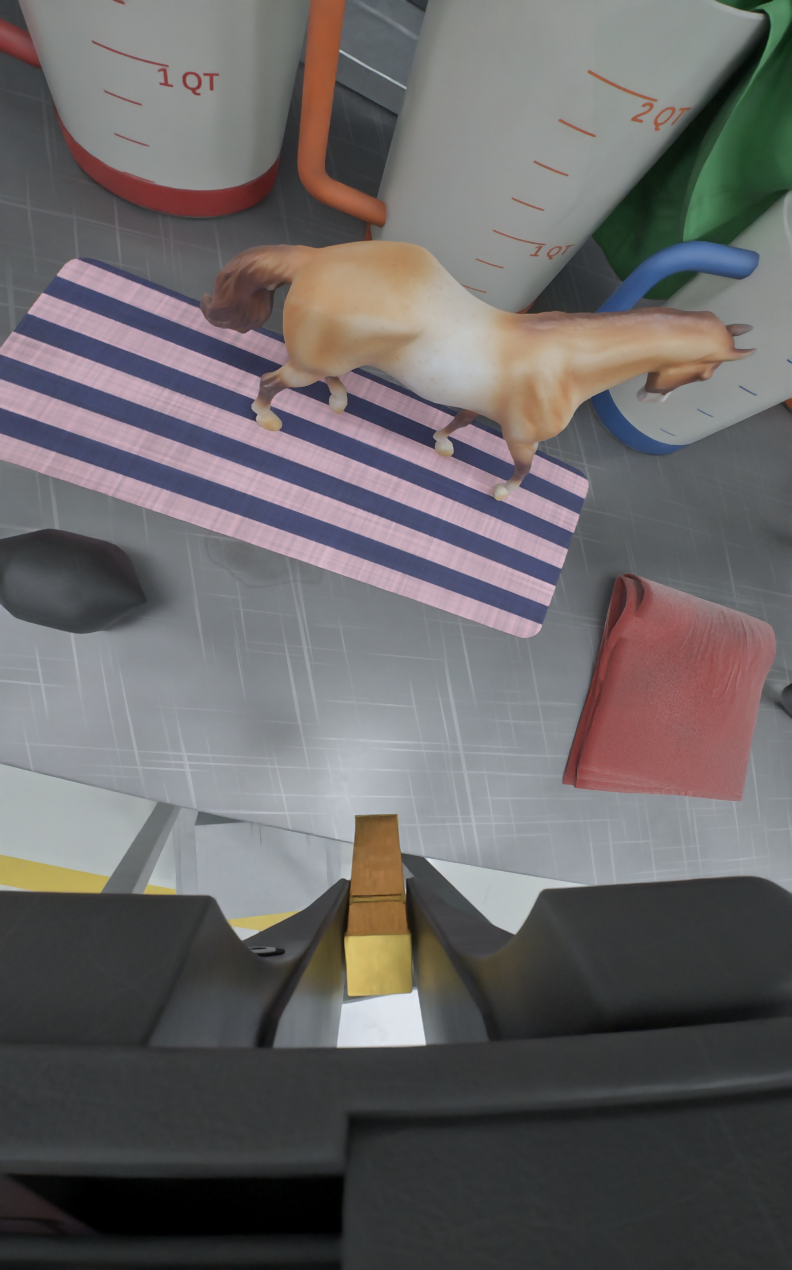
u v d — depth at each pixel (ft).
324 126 0.642
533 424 0.698
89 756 0.771
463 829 0.956
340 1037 0.896
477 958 0.180
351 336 0.569
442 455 0.979
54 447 0.773
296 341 0.602
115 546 0.700
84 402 0.790
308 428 0.905
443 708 0.958
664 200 0.777
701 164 0.615
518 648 1.015
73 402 0.785
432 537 0.966
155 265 0.843
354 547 0.918
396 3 0.984
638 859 1.079
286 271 0.547
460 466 0.995
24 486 0.764
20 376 0.762
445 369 0.603
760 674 1.173
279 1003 0.170
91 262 0.803
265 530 0.871
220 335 0.865
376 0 0.986
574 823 1.032
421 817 0.932
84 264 0.799
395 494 0.949
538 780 1.011
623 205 0.869
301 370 0.669
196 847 2.534
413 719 0.939
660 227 0.823
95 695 0.780
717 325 0.552
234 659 0.850
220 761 0.832
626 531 1.122
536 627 1.022
